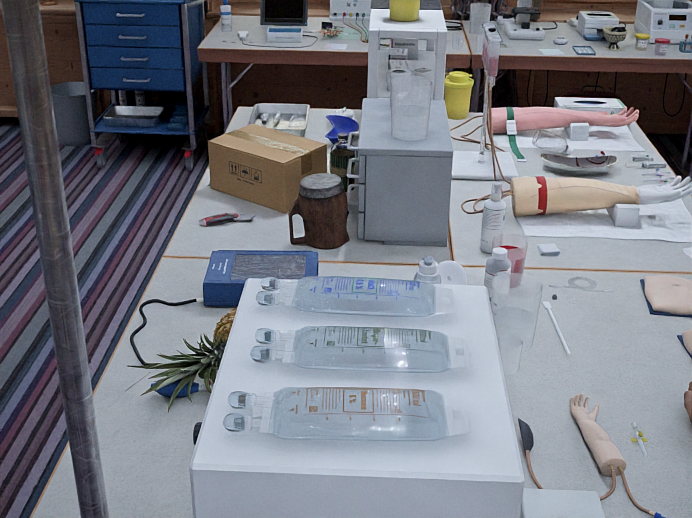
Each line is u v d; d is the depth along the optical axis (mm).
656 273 2295
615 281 2253
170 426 1710
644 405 1788
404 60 3011
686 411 1772
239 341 1266
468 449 1060
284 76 5322
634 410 1773
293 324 1309
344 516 1051
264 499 1046
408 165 2319
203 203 2659
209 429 1088
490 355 1242
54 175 490
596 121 3184
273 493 1041
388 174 2332
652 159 3011
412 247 2412
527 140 3185
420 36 2658
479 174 2836
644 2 4608
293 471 1027
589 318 2089
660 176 2846
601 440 1629
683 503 1538
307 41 4473
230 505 1052
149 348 1953
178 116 4949
